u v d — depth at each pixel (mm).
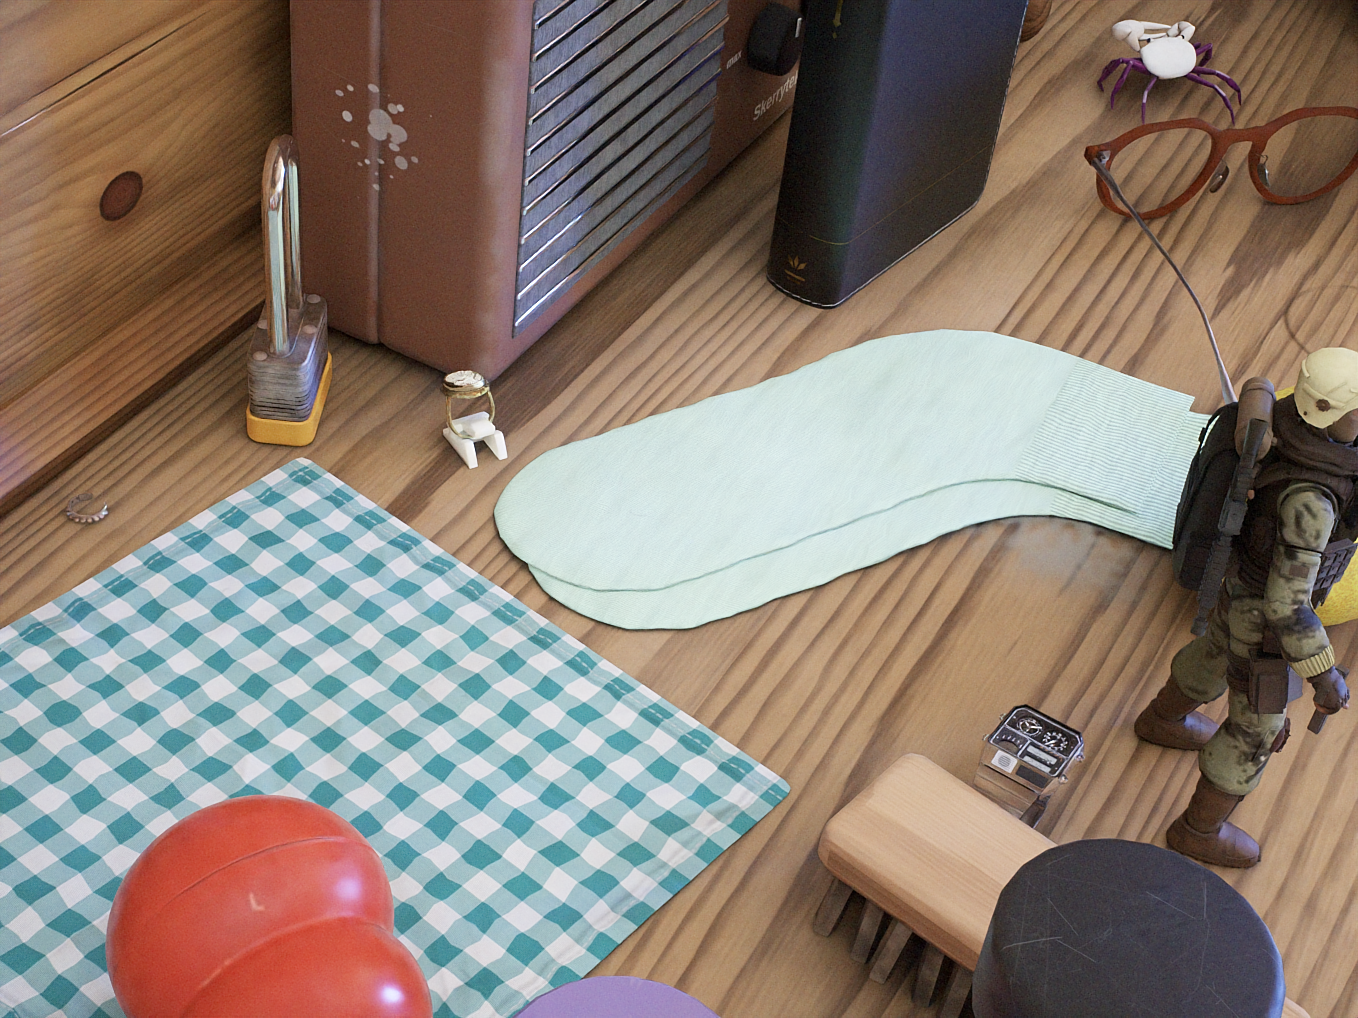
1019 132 911
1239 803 628
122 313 705
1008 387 762
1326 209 888
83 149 641
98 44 628
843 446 729
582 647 649
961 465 726
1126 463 736
